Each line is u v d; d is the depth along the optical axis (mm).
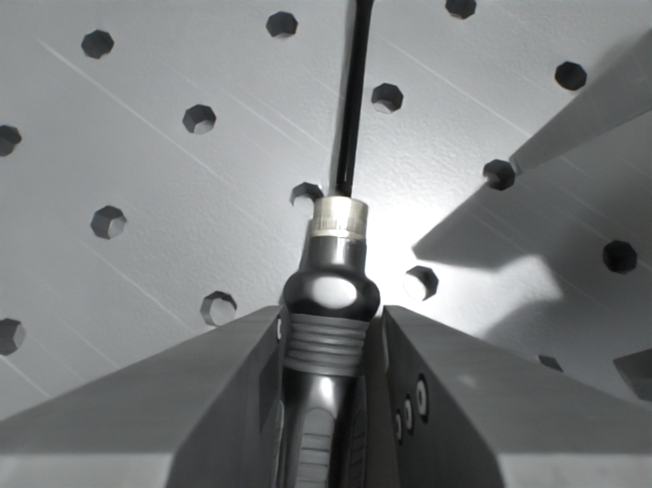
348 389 114
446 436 57
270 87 157
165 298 143
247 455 73
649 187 152
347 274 119
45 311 142
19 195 149
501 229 149
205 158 152
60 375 138
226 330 93
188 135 154
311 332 117
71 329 141
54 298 143
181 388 57
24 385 138
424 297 156
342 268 121
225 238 147
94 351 140
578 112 77
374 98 166
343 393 113
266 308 122
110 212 154
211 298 151
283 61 159
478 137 155
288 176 151
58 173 151
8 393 137
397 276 145
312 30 162
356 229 126
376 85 158
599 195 151
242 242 147
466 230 148
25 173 151
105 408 50
